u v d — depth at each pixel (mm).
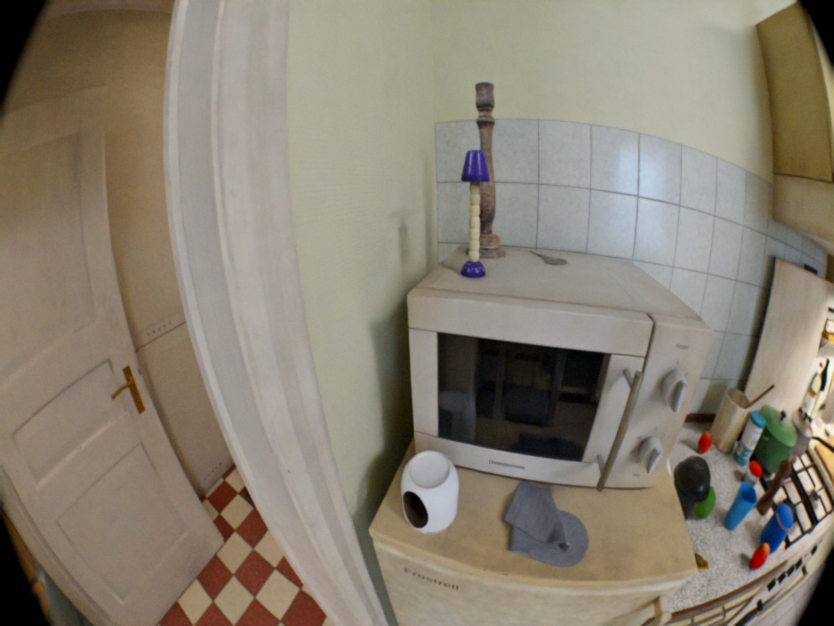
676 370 257
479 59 606
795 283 283
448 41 615
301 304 277
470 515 365
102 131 435
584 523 316
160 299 1092
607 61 480
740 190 389
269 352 240
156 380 1064
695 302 550
